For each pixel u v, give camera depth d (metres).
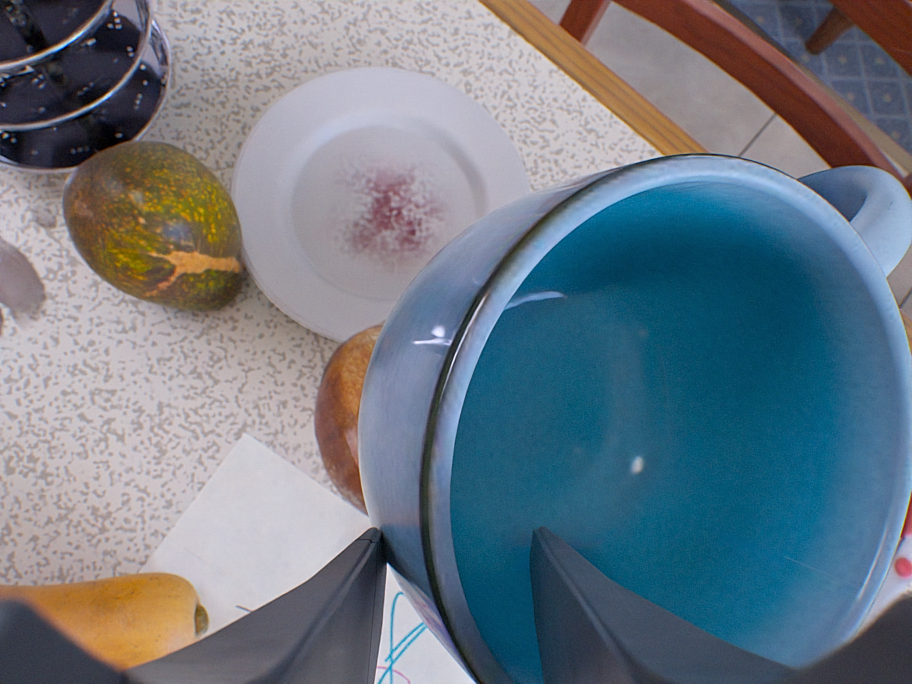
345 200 0.419
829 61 1.439
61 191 0.402
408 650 0.376
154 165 0.322
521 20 0.470
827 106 0.679
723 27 0.683
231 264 0.363
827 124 0.686
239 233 0.371
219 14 0.440
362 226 0.417
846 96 1.426
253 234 0.395
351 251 0.412
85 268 0.395
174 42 0.431
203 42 0.434
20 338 0.382
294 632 0.082
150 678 0.064
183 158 0.336
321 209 0.415
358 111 0.424
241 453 0.385
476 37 0.463
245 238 0.392
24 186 0.400
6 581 0.356
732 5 1.430
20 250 0.392
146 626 0.318
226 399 0.390
